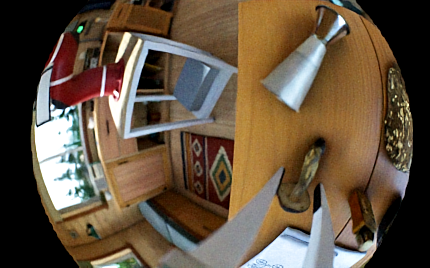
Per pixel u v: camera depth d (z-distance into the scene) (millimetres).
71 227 532
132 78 397
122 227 1318
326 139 98
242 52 126
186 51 484
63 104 221
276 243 122
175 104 1340
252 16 107
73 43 127
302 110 107
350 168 85
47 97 134
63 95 201
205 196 1338
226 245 50
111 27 618
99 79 358
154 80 1237
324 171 102
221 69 810
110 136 886
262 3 95
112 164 923
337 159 93
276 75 85
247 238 55
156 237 1392
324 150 94
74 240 458
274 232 142
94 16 445
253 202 78
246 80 131
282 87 82
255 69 123
